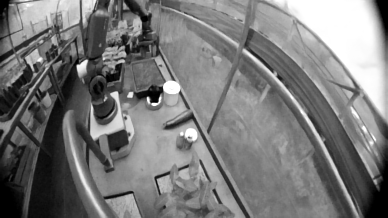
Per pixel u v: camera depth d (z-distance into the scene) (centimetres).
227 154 149.2
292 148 173.8
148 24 47.5
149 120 65.1
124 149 44.8
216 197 40.7
